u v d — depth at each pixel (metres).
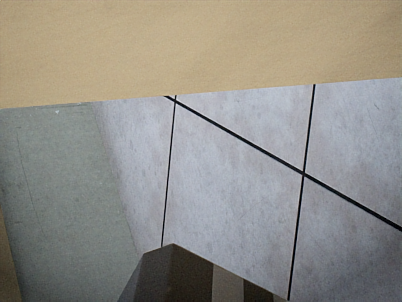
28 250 1.651
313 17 0.687
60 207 1.712
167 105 1.632
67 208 1.716
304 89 1.355
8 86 0.639
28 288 1.618
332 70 0.769
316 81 0.777
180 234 1.614
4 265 1.575
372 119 1.251
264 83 0.752
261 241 1.443
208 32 0.660
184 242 1.605
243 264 1.480
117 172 1.771
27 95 0.657
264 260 1.439
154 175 1.672
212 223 1.540
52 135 1.776
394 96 1.219
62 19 0.593
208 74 0.711
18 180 1.706
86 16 0.598
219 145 1.518
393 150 1.224
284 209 1.398
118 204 1.759
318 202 1.339
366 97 1.259
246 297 0.098
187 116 1.586
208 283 0.097
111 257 1.703
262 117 1.431
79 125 1.808
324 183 1.329
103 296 1.662
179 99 1.603
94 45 0.629
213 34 0.664
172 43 0.657
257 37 0.686
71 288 1.647
